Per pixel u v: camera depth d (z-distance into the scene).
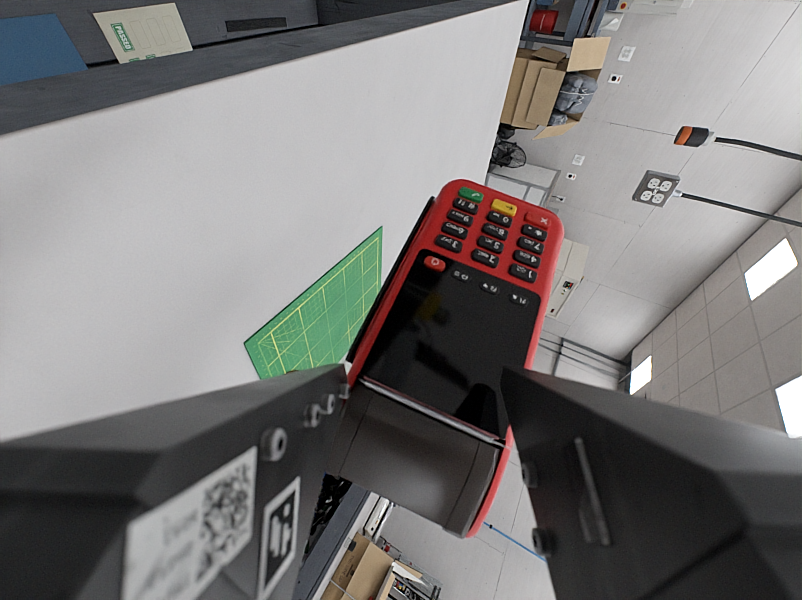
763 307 3.492
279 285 0.377
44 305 0.195
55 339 0.206
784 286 3.341
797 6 2.987
